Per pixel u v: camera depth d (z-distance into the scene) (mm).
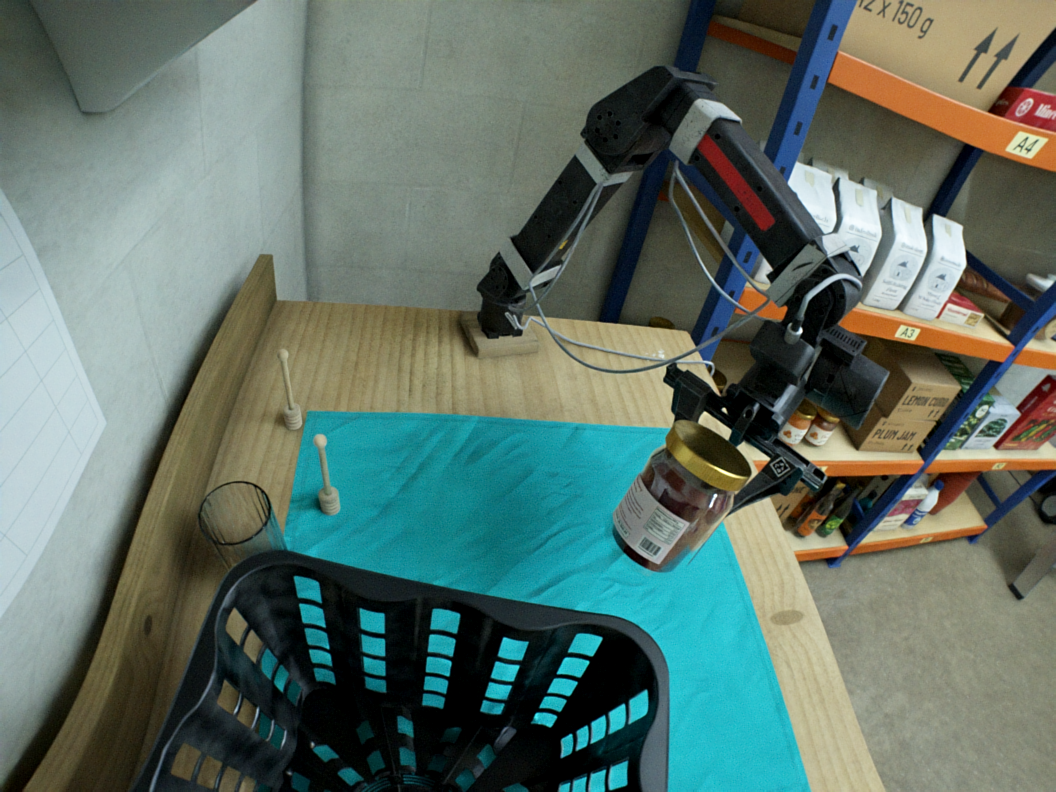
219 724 254
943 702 1356
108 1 286
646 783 246
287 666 364
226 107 610
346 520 542
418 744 392
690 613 531
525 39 982
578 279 1415
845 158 1209
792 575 585
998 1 618
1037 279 1046
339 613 330
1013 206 1326
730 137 426
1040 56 1013
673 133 462
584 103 1093
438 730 404
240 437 591
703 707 455
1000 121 669
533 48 997
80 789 268
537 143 1151
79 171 335
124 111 379
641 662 313
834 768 412
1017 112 706
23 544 298
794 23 698
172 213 517
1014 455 1493
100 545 401
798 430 1241
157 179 466
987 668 1467
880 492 1699
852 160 1213
